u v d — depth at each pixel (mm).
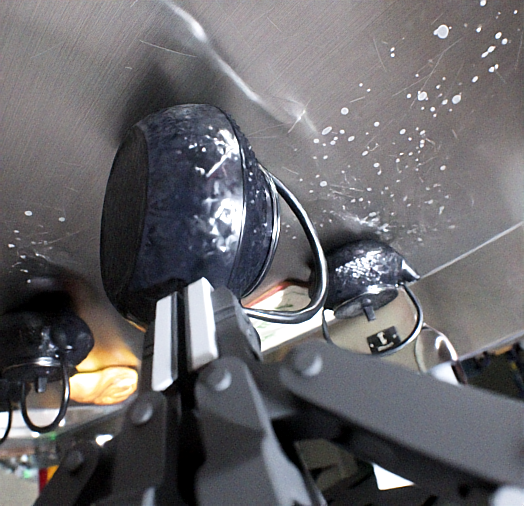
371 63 181
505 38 178
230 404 63
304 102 196
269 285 427
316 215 310
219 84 172
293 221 309
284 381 62
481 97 221
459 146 267
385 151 252
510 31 173
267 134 211
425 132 243
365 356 59
